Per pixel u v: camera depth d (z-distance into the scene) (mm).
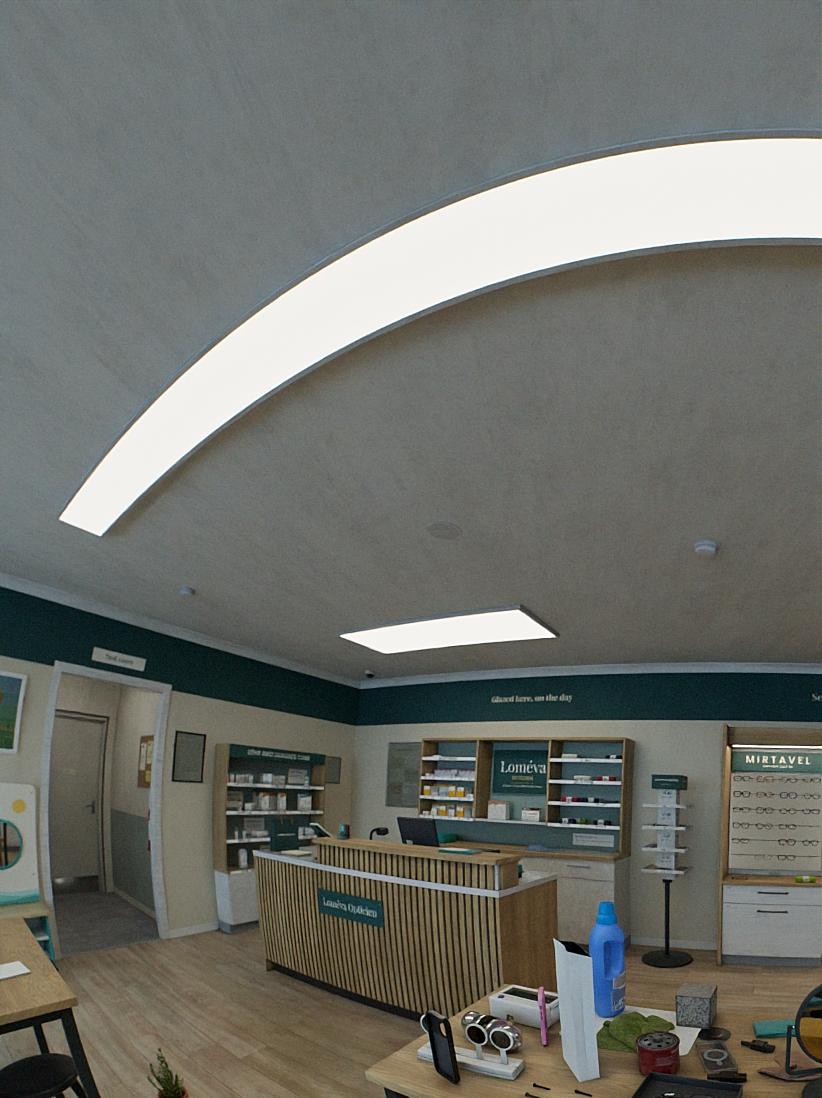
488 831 4236
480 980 2063
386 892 2118
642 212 489
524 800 4231
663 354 967
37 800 905
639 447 1383
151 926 2000
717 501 1741
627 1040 1067
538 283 660
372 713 4407
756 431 1316
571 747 4232
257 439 839
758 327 878
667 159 358
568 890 3743
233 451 830
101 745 2164
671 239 572
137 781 2224
